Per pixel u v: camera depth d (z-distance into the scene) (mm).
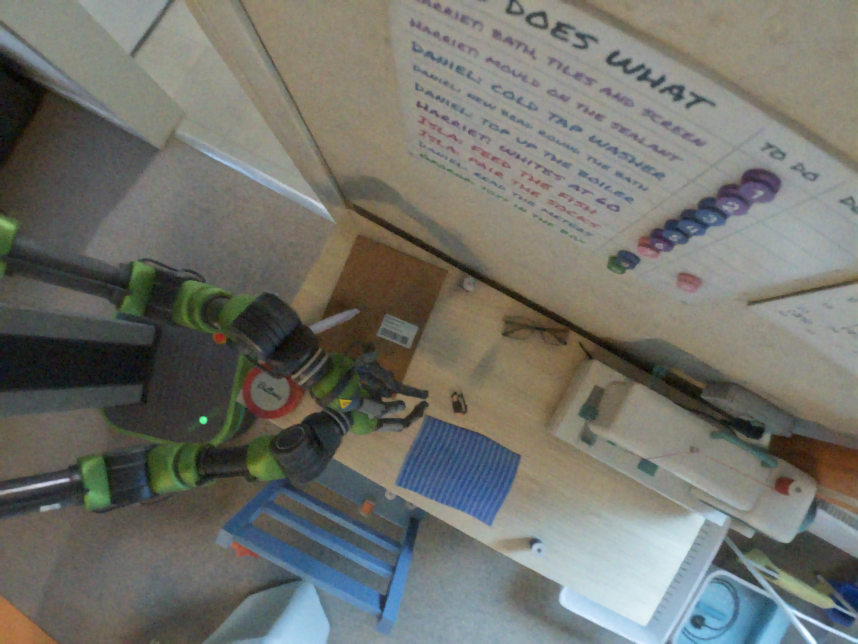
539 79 338
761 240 370
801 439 784
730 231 384
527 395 1005
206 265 1787
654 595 968
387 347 1011
